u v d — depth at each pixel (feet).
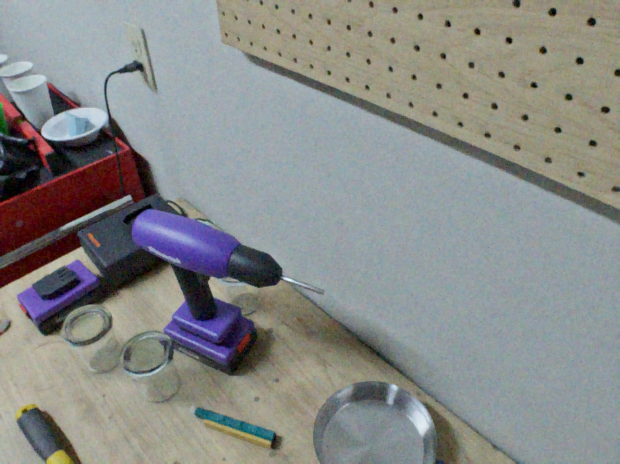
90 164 3.254
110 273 2.556
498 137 1.184
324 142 1.856
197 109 2.539
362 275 2.096
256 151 2.280
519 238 1.374
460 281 1.647
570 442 1.591
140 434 1.995
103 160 3.293
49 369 2.251
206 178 2.877
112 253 2.596
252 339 2.302
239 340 2.198
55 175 3.218
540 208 1.275
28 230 3.131
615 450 1.449
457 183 1.456
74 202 3.282
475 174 1.389
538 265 1.366
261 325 2.438
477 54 1.120
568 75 0.981
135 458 1.913
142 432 2.002
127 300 2.588
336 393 1.986
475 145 1.248
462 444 1.923
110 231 2.742
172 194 3.481
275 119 2.033
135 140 3.550
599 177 1.033
